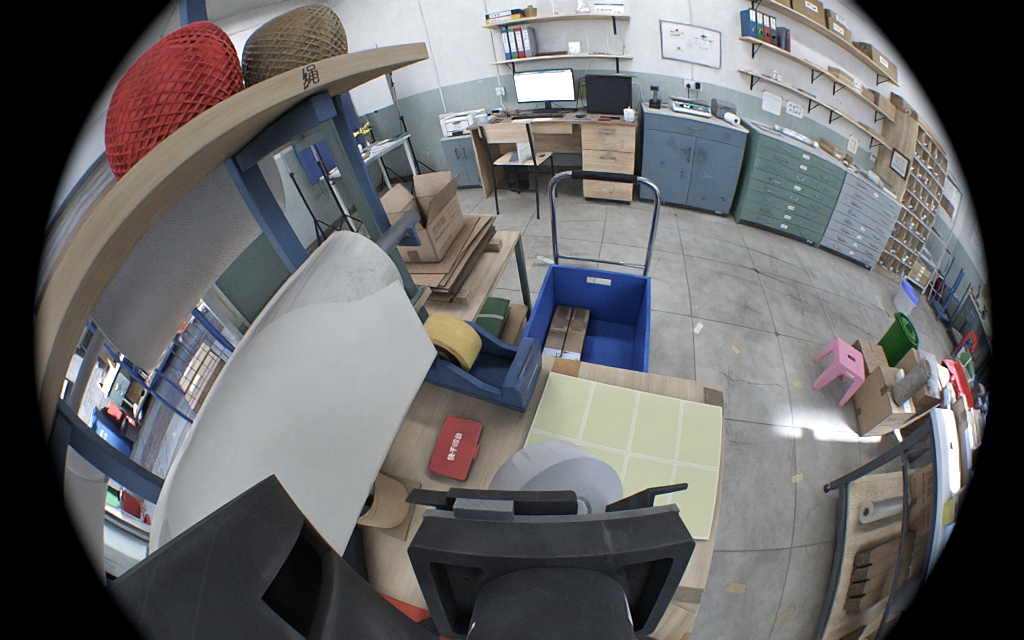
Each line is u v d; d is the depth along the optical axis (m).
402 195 0.960
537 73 1.879
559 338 1.232
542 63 1.947
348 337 0.209
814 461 0.822
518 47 1.704
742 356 1.265
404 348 0.275
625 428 0.404
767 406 1.071
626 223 2.114
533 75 1.905
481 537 0.087
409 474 0.411
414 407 0.486
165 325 0.193
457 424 0.440
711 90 1.583
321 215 2.742
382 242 0.284
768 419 1.032
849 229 1.320
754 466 0.927
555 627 0.051
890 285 1.238
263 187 0.205
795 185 1.423
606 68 1.818
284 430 0.154
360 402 0.221
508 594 0.067
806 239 1.715
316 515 0.166
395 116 2.730
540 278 1.835
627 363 1.191
